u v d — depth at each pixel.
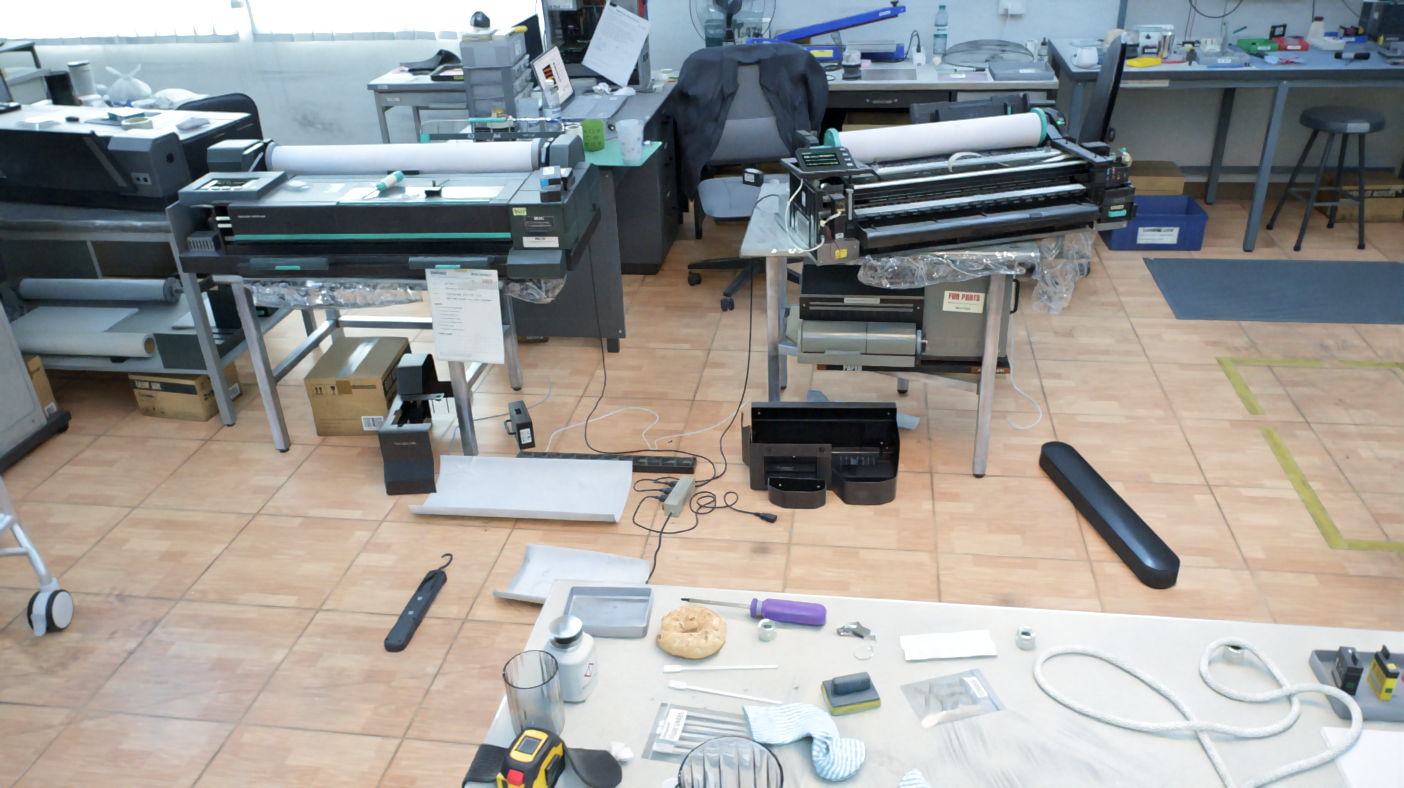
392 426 3.204
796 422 3.349
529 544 2.914
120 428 3.690
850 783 1.213
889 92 4.646
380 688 2.510
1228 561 2.801
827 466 3.126
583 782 1.208
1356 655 1.275
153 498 3.284
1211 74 4.356
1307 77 4.309
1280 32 4.860
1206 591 2.698
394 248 3.093
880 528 2.993
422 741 2.357
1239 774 1.202
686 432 3.509
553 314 4.026
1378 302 4.179
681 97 4.487
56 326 3.939
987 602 2.695
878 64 4.951
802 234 2.878
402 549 2.996
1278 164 5.227
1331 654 1.342
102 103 4.494
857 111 5.257
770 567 2.857
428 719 2.415
